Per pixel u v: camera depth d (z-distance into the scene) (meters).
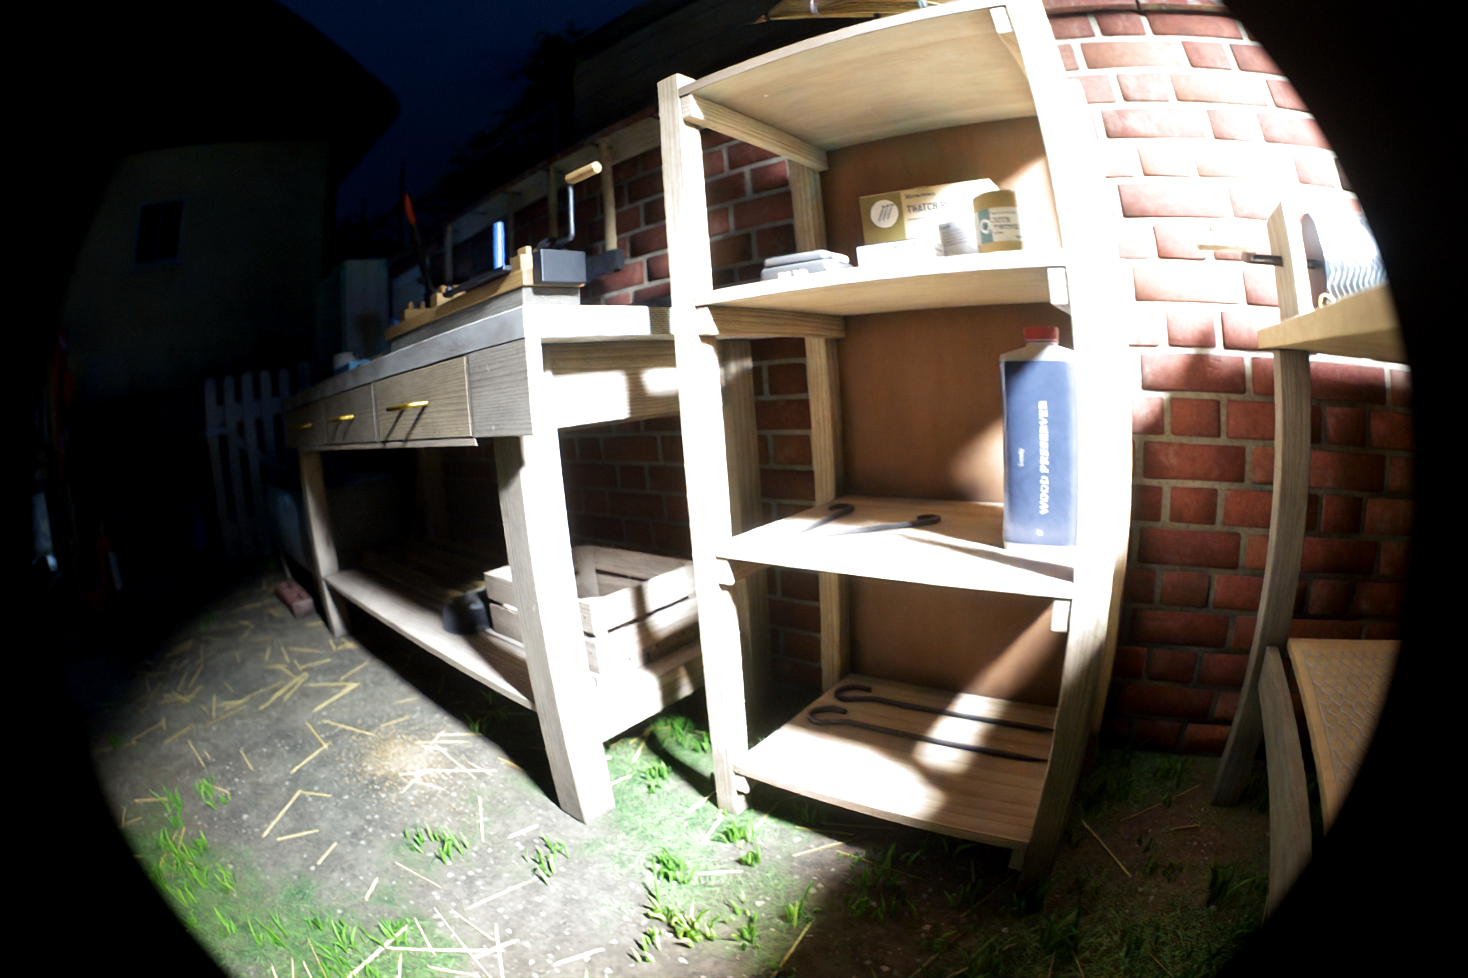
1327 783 0.333
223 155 4.237
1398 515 0.565
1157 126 0.763
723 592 0.974
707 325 0.889
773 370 1.389
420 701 1.502
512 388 0.849
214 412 2.735
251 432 2.965
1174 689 0.926
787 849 0.929
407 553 1.996
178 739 1.094
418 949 0.651
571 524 1.940
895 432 1.165
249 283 4.867
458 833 0.967
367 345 2.535
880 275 0.713
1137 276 0.873
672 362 1.166
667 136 0.868
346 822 0.945
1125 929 0.564
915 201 0.920
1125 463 0.862
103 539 1.915
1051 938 0.584
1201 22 0.608
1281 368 0.617
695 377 0.917
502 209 1.888
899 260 0.766
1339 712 0.423
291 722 1.312
